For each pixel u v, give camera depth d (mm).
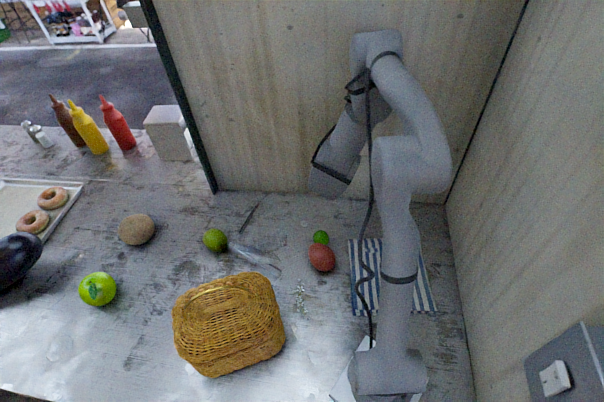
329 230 862
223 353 565
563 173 397
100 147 1145
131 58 3908
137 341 710
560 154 406
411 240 377
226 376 649
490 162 614
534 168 463
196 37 653
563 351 316
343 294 742
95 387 654
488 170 621
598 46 350
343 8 569
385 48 438
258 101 743
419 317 693
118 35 4448
